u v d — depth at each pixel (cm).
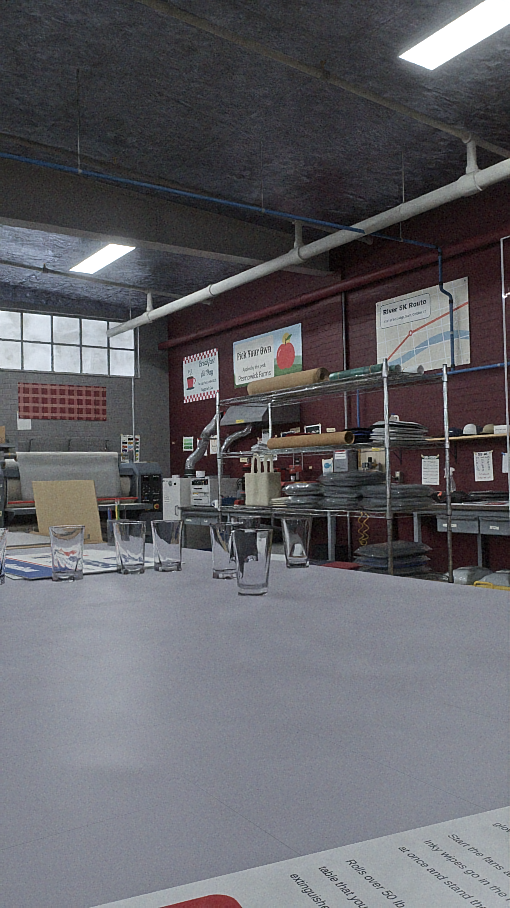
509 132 591.2
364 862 48.9
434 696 85.4
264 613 139.6
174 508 1051.8
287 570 202.8
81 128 605.3
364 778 62.7
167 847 51.7
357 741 71.5
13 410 1065.1
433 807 57.0
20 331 1086.5
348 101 553.1
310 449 519.1
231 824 54.9
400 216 623.9
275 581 182.0
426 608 141.2
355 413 840.5
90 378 1129.4
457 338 720.2
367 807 57.3
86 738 73.9
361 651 107.9
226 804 58.3
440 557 739.9
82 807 58.3
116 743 72.4
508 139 602.4
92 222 710.8
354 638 116.6
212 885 46.6
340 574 192.3
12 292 1072.0
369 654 106.0
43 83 541.2
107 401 1143.0
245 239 805.2
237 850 51.1
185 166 668.3
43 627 130.8
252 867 48.8
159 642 116.7
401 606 143.9
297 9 452.2
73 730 76.4
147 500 812.8
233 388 1045.4
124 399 1158.3
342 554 825.1
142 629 127.1
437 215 742.0
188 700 85.9
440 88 532.4
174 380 1185.1
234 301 1042.8
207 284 1027.6
